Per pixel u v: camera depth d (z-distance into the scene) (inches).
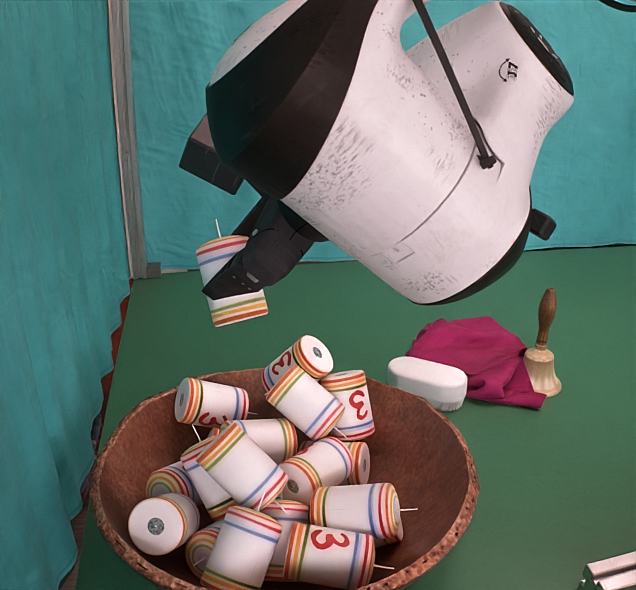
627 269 56.50
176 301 49.51
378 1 10.80
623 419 34.44
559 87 12.97
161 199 53.31
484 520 27.47
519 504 28.36
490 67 12.95
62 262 29.76
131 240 52.29
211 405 27.20
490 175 12.02
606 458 31.24
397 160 11.16
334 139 10.82
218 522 23.09
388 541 23.42
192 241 54.93
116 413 35.16
